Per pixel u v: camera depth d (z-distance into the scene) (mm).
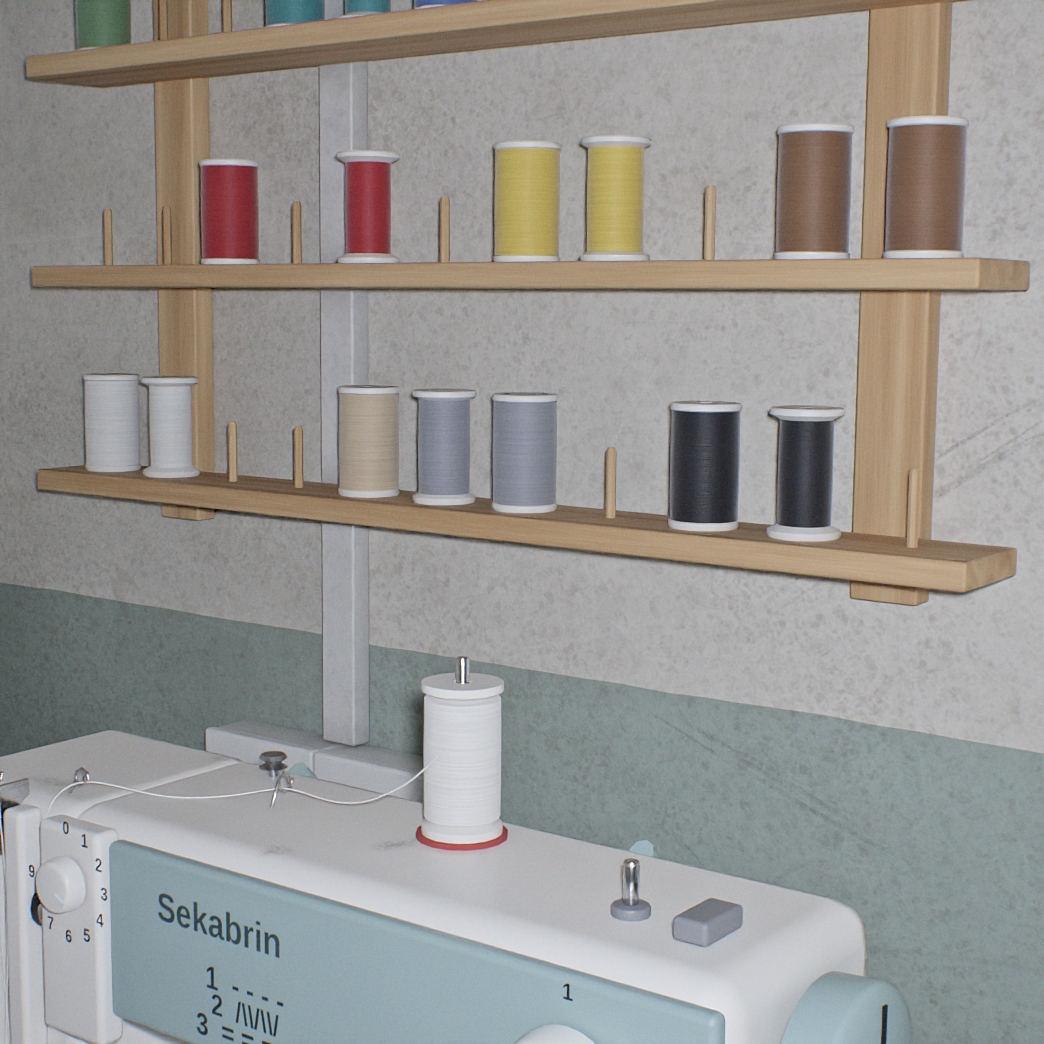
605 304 844
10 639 1154
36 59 971
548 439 816
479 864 598
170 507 1023
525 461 813
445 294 903
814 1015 508
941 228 682
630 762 861
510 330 880
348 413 873
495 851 613
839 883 797
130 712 1087
